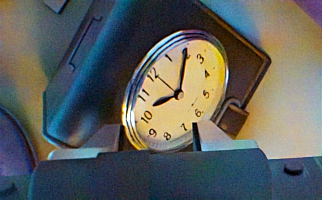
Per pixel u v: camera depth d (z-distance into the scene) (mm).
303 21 278
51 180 118
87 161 125
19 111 290
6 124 266
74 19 285
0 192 132
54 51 287
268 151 284
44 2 283
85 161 124
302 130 282
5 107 283
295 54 280
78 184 118
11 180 136
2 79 290
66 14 285
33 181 117
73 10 285
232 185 124
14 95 290
